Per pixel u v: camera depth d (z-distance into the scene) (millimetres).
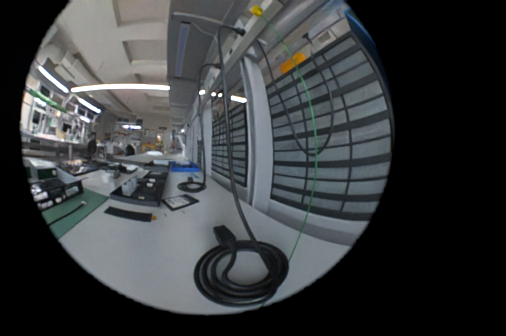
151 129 7800
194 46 546
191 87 1051
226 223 174
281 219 188
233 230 147
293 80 219
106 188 221
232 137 560
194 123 1427
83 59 1446
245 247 90
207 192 368
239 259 69
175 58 642
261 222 156
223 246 97
